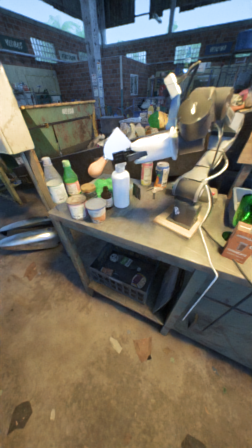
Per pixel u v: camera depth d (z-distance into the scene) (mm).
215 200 627
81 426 735
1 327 1065
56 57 8827
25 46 7351
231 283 438
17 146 750
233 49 8396
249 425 722
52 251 1576
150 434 711
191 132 285
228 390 808
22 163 1925
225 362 892
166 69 10837
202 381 836
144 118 3203
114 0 10089
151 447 685
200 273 456
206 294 544
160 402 784
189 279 503
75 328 1046
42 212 2118
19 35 7045
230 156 929
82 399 800
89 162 1438
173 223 538
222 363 889
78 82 8791
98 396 806
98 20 10738
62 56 9089
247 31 7883
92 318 1090
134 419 746
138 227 546
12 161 2389
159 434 711
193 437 700
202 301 583
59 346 973
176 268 837
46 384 846
